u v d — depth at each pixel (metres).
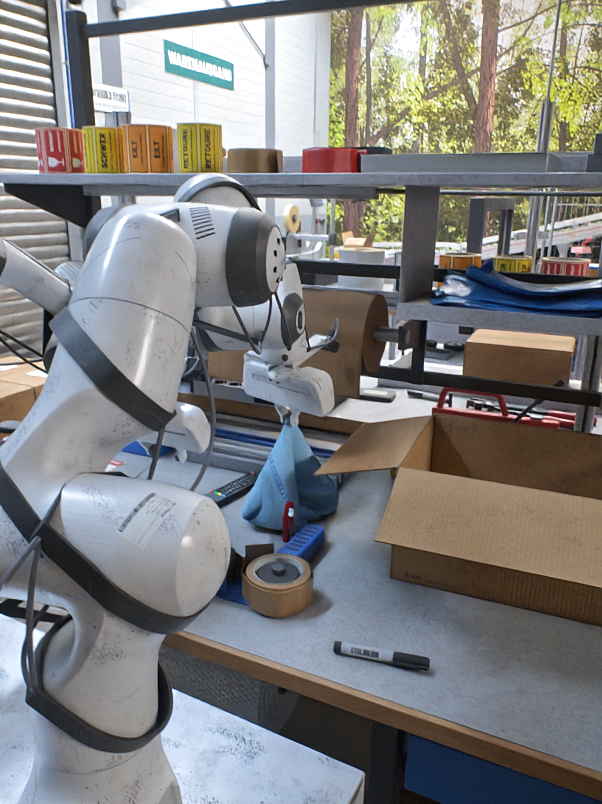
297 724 1.618
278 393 1.241
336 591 1.092
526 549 0.912
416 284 1.318
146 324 0.548
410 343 1.421
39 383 3.256
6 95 3.921
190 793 0.694
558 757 0.773
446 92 7.629
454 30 7.415
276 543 1.240
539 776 0.778
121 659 0.517
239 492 1.428
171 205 0.678
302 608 1.032
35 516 0.494
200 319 1.023
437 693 0.871
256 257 0.648
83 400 0.523
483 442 1.309
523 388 1.438
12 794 0.690
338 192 1.232
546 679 0.898
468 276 1.262
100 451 0.573
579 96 7.071
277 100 7.067
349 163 1.280
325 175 1.190
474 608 1.052
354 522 1.324
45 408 0.527
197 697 1.390
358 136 8.206
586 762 0.767
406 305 1.205
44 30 4.099
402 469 1.058
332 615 1.030
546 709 0.846
